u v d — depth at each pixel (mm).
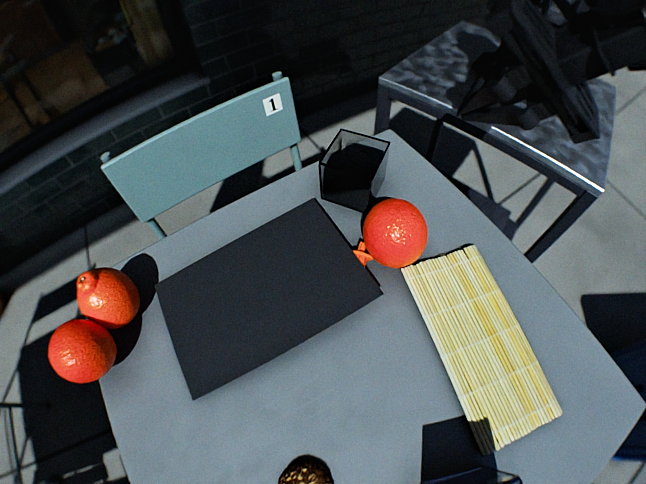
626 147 1466
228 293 386
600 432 251
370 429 299
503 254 395
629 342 894
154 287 415
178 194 575
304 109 1713
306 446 295
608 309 983
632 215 1203
